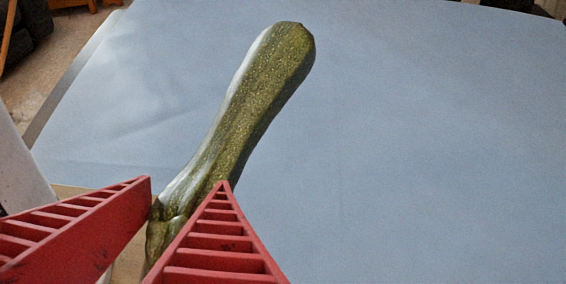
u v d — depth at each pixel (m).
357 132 0.378
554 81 0.443
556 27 0.567
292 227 0.304
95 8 2.614
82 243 0.107
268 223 0.307
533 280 0.250
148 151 0.365
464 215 0.303
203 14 0.565
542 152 0.350
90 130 0.388
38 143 0.375
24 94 1.946
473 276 0.261
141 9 0.593
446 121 0.387
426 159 0.351
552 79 0.447
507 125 0.381
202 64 0.468
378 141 0.369
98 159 0.358
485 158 0.348
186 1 0.603
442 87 0.429
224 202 0.140
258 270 0.094
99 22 2.517
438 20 0.551
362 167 0.346
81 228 0.107
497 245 0.278
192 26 0.539
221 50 0.489
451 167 0.342
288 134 0.378
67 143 0.374
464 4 0.601
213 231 0.117
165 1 0.609
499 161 0.345
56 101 0.432
